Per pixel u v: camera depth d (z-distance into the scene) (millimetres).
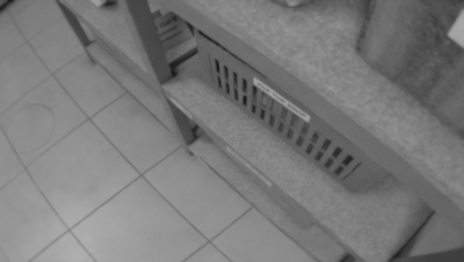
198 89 726
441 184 250
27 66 1392
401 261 504
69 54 1409
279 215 977
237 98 701
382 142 278
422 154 254
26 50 1438
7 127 1252
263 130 682
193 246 1052
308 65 292
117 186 1143
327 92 287
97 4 798
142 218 1093
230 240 1060
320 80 285
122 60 1158
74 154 1197
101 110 1277
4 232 1052
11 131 1243
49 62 1394
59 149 1206
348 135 313
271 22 315
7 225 1066
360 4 328
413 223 590
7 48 1455
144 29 568
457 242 1018
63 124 1253
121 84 1200
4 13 1596
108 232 1070
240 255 1038
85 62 1384
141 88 1176
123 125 1247
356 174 545
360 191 600
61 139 1224
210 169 1097
